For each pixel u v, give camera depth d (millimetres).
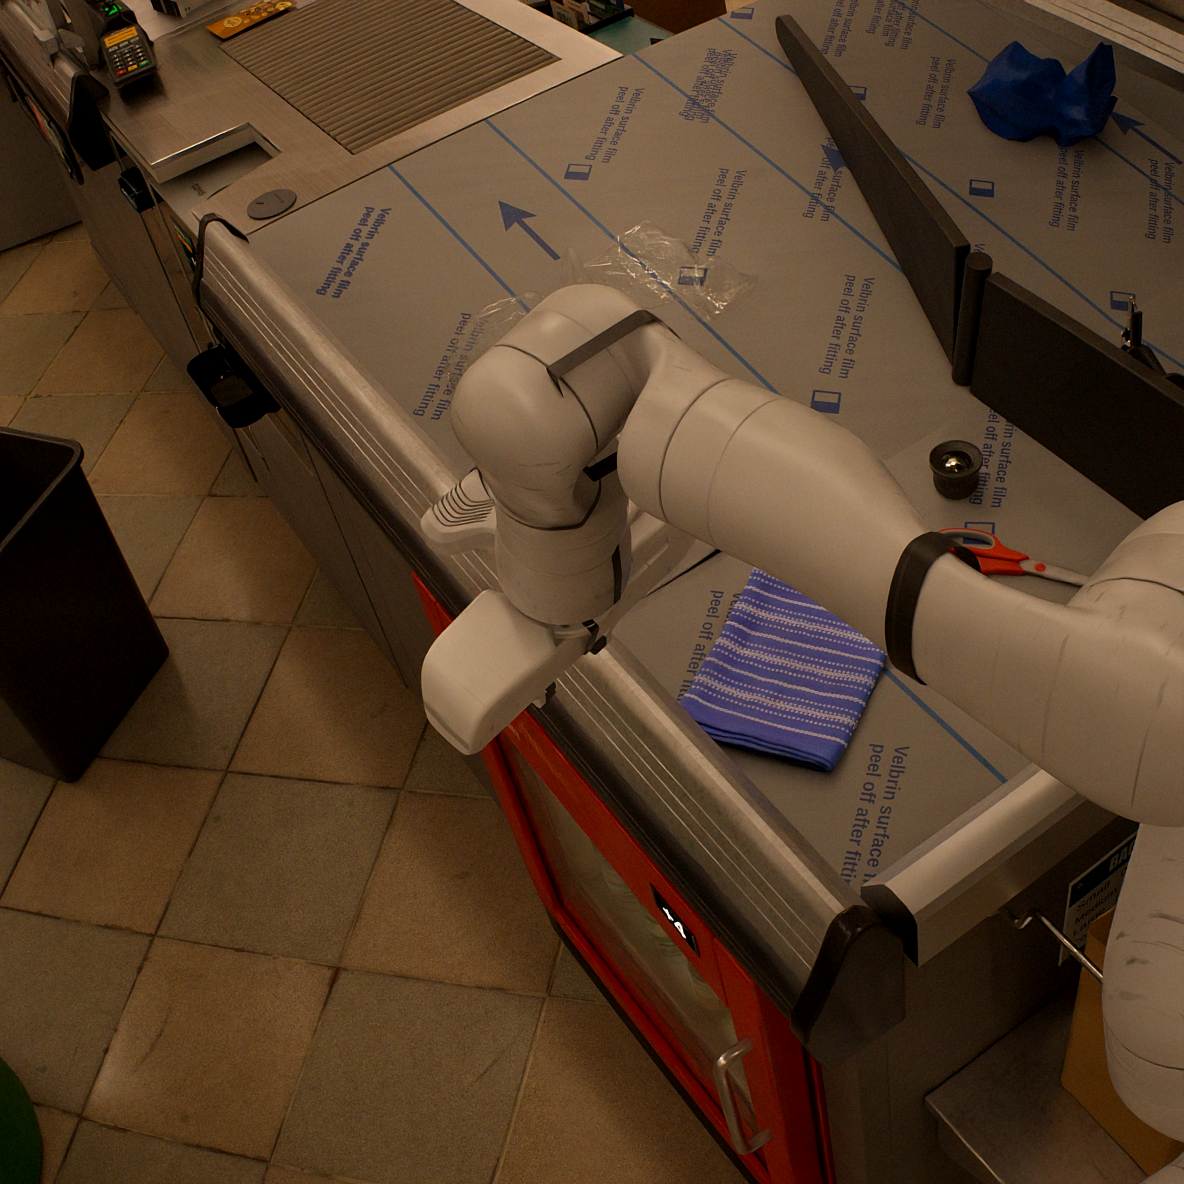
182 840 2460
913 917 1059
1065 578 1477
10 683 2383
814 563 583
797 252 1853
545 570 791
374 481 1584
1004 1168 1324
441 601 1493
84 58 2591
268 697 2648
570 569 789
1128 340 1653
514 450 669
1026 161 1925
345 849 2388
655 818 1229
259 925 2314
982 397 1679
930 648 549
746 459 603
